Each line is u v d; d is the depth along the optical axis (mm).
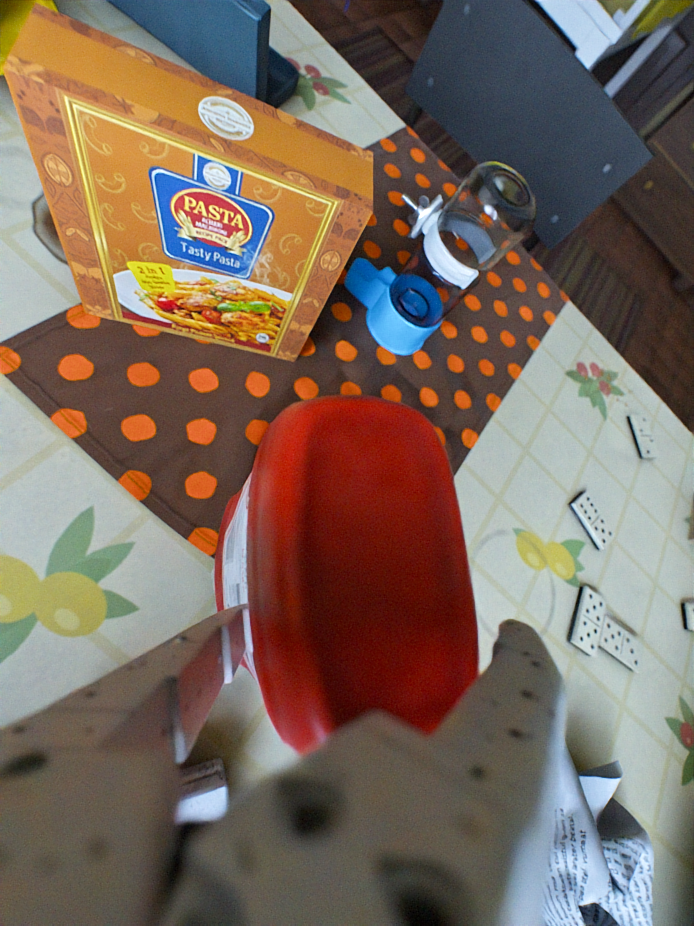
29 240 235
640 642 333
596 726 292
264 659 81
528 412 361
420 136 1712
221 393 253
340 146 170
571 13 894
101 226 176
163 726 67
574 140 563
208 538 225
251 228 175
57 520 201
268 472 86
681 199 2011
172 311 230
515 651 75
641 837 228
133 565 208
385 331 303
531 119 581
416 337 300
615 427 406
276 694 77
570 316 432
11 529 192
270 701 81
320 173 160
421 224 240
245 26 257
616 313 1922
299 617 73
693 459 446
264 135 155
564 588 318
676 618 359
